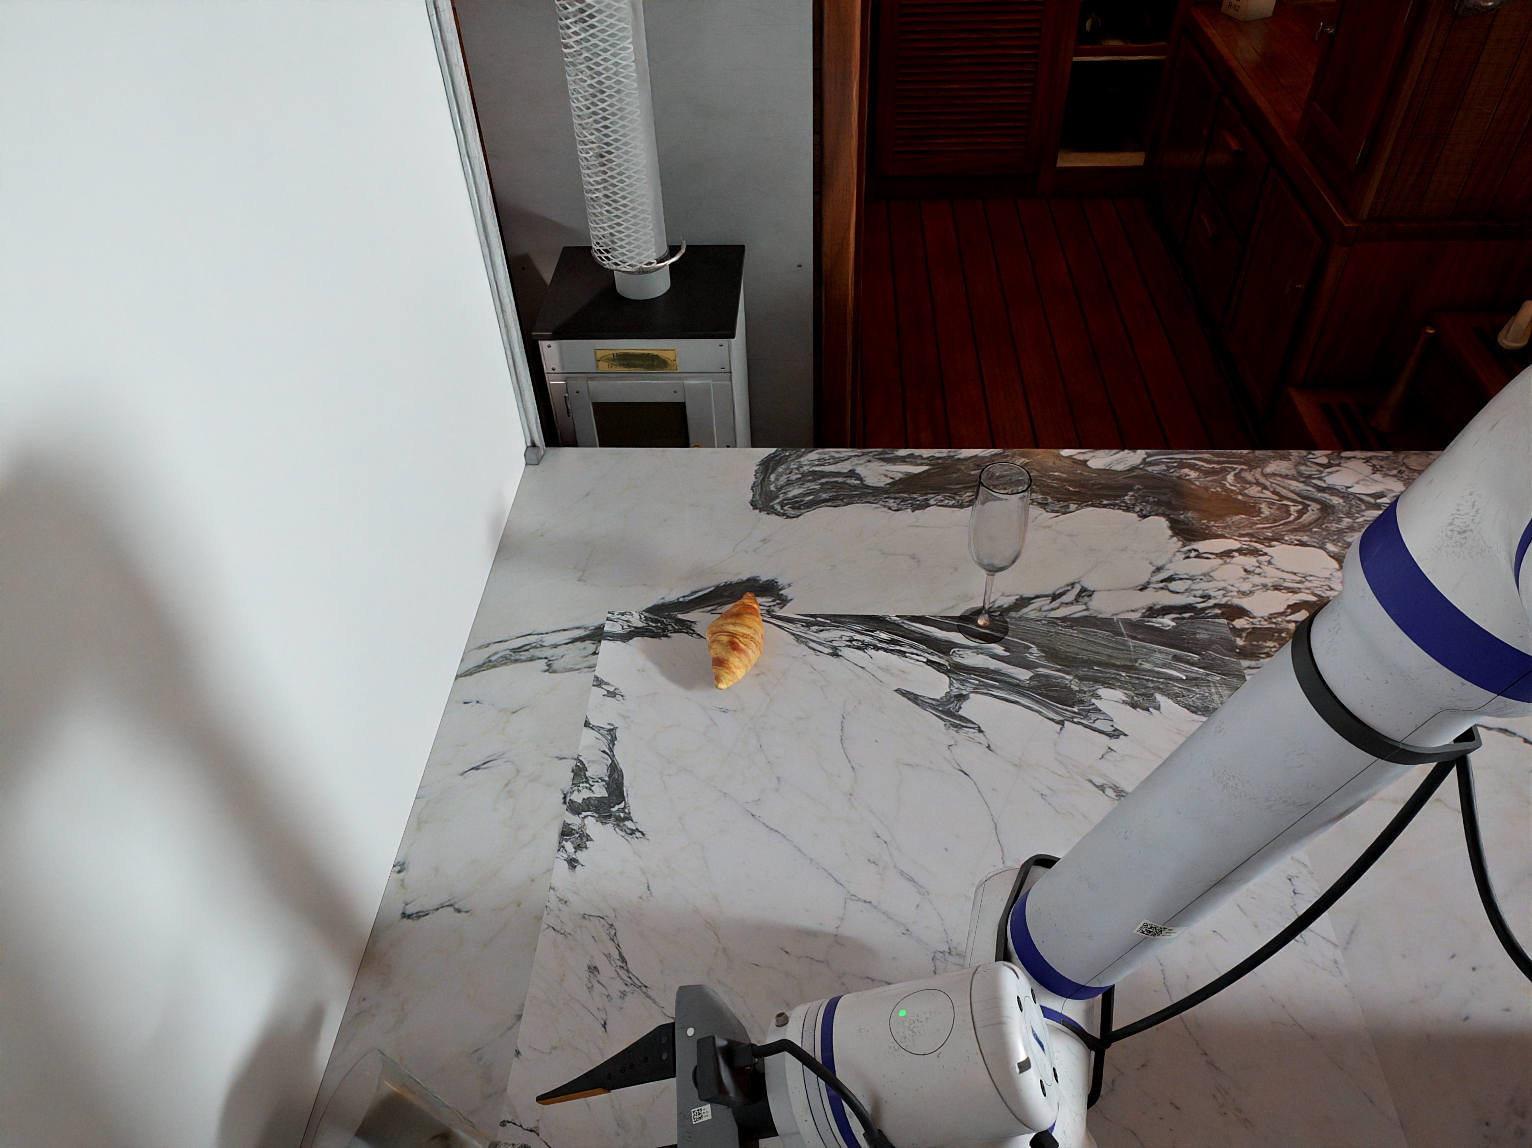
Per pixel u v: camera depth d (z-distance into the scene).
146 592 0.671
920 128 3.588
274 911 0.831
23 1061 0.572
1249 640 1.227
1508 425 0.446
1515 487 0.430
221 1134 0.761
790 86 1.510
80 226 0.608
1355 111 2.285
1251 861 0.628
